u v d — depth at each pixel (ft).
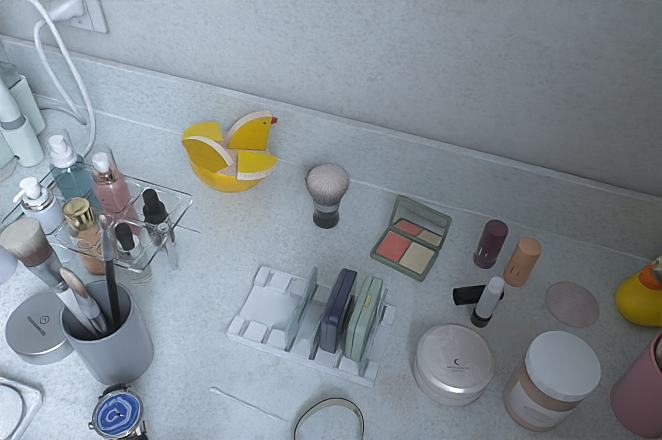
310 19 1.838
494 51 1.702
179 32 2.062
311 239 2.056
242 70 2.095
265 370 1.707
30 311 1.721
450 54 1.760
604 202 1.925
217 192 2.196
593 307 1.890
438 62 1.795
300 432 1.585
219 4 1.914
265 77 2.082
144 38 2.141
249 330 1.753
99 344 1.455
